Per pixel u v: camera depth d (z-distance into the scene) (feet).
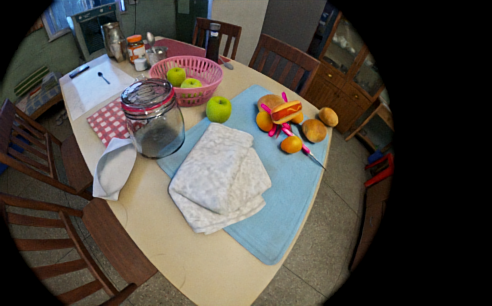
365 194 3.105
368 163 3.881
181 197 0.814
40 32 2.802
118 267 1.317
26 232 2.192
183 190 0.769
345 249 2.240
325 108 1.255
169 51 2.167
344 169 3.730
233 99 1.441
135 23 5.668
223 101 1.128
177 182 0.789
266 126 1.129
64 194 3.058
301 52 1.779
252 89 1.578
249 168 0.894
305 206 0.841
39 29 2.683
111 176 0.910
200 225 0.756
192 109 1.347
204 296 0.565
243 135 1.055
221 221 0.783
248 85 1.646
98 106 1.371
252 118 1.297
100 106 1.370
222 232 0.783
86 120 1.255
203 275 0.639
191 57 1.503
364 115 3.969
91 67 1.981
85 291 0.666
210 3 2.284
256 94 1.525
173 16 6.892
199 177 0.765
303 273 2.145
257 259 0.682
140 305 1.857
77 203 2.981
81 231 2.612
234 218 0.797
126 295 0.939
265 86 1.672
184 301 1.992
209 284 0.608
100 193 0.767
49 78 3.315
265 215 0.823
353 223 2.624
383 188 2.203
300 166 1.025
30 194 2.853
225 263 0.678
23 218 0.676
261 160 1.049
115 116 1.251
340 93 3.893
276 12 2.534
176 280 0.618
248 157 0.934
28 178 3.128
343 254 2.173
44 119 4.686
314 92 4.844
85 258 0.997
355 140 4.611
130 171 0.943
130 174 0.970
